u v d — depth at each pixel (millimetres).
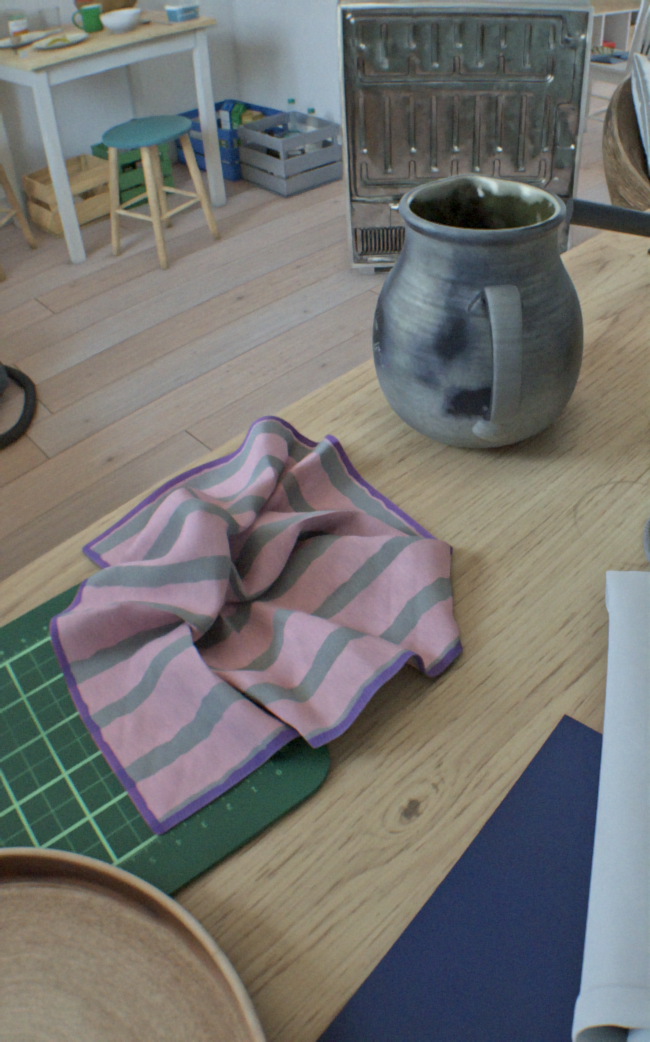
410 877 291
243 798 307
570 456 490
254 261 2681
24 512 1699
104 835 287
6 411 1985
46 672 343
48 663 347
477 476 472
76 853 279
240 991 230
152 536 374
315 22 3048
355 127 2280
